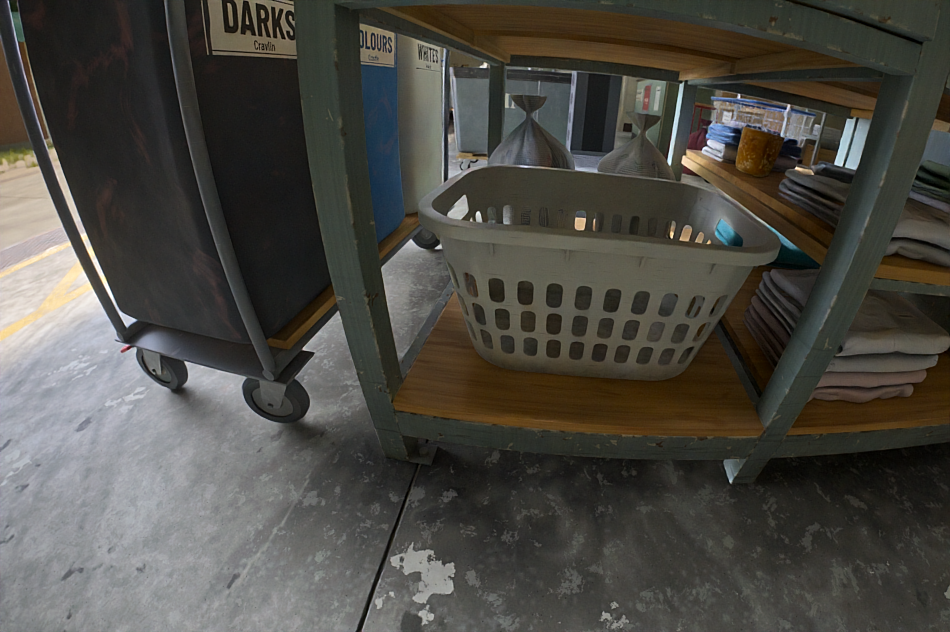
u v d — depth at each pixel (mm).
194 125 293
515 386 529
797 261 985
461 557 416
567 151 963
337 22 266
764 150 751
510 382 536
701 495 523
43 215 1310
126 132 304
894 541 419
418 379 520
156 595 271
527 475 545
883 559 397
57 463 355
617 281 444
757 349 649
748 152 774
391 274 1092
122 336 453
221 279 390
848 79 370
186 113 283
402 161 927
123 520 331
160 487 393
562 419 480
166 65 268
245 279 410
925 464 544
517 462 566
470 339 619
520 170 707
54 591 217
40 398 440
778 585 386
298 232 512
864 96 692
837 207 454
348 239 359
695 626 348
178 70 262
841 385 497
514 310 481
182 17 245
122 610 240
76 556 263
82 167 320
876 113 309
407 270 1125
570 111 1796
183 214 347
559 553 435
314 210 546
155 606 260
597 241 393
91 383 514
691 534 463
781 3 244
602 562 426
